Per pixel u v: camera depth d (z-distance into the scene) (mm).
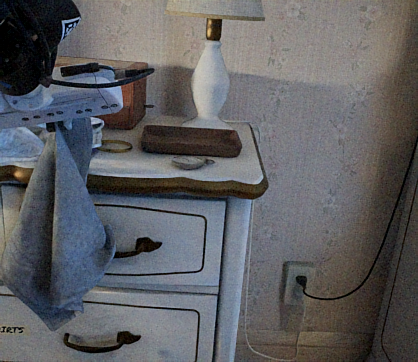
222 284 885
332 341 1477
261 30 1169
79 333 911
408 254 1270
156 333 915
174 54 1182
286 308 1448
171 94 1216
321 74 1210
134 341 916
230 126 1069
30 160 794
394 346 1323
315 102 1235
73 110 665
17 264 796
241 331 1463
